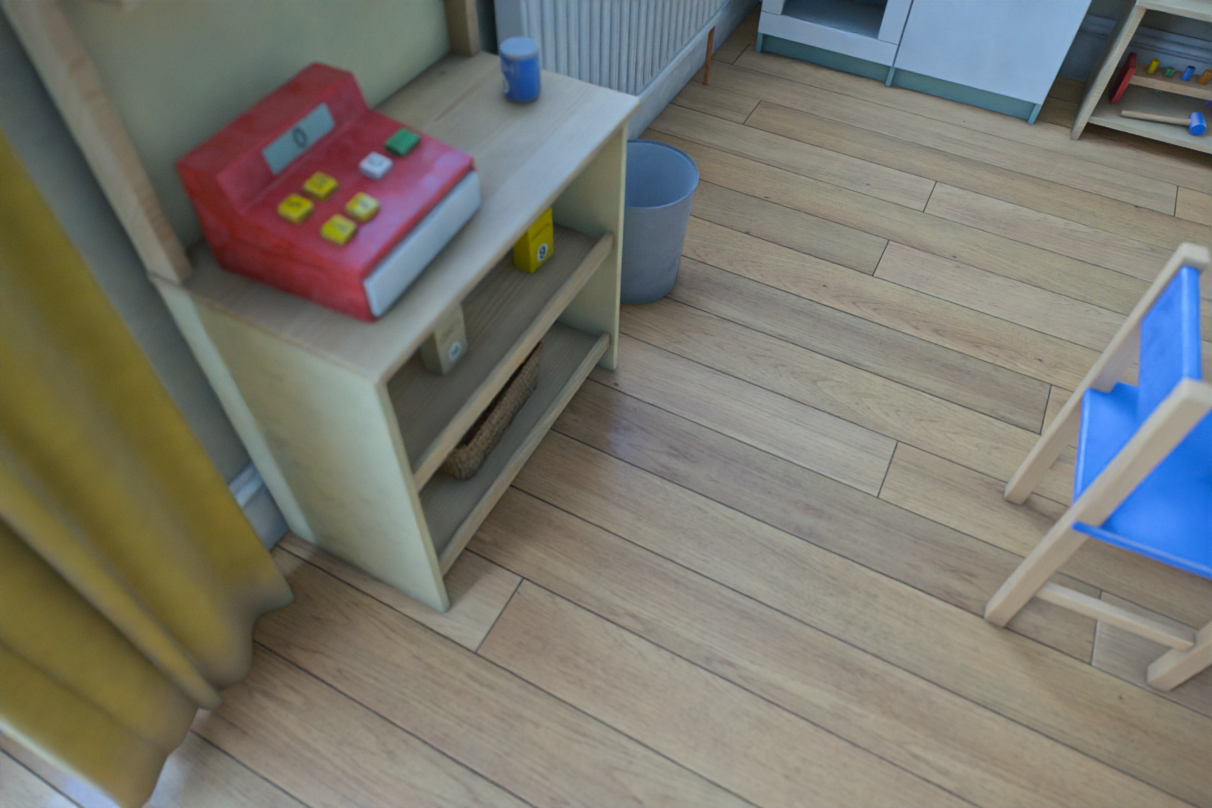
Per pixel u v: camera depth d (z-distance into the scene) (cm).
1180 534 99.6
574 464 140.6
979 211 188.6
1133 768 110.4
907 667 118.8
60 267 69.4
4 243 65.6
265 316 83.7
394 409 108.0
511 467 127.8
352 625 121.1
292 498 118.5
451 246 91.4
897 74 221.9
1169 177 198.9
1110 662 119.9
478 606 123.4
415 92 112.0
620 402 149.7
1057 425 122.1
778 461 141.9
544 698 114.8
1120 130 212.0
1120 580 128.5
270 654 118.0
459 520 123.8
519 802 106.1
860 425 147.5
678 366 155.6
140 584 88.6
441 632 120.6
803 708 114.7
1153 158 204.0
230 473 116.2
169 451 88.9
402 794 106.4
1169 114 205.0
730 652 119.7
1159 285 100.5
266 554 110.0
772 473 140.2
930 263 176.5
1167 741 112.8
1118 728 113.8
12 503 68.4
